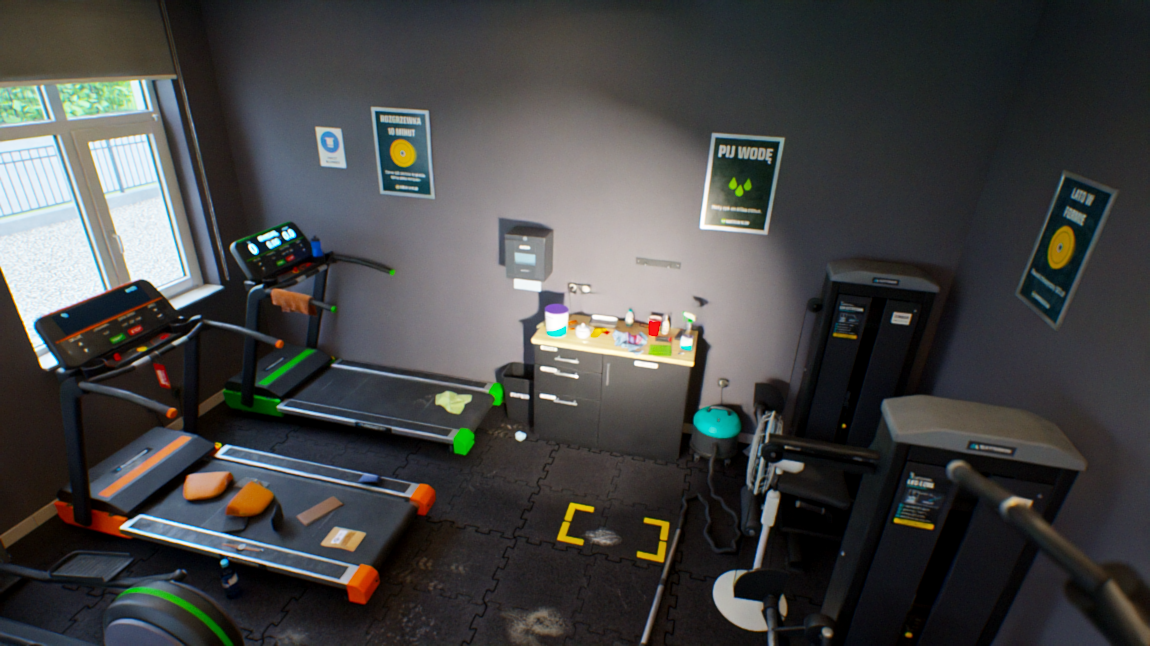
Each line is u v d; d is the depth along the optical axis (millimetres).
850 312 3732
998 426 2131
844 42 3425
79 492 3315
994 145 3461
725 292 4218
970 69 3336
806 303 4113
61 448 3730
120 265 4087
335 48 4151
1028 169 3066
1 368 3347
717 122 3764
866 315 3717
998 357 3103
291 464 3914
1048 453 2048
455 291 4746
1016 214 3124
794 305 4138
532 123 4043
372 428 4374
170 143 4330
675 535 3726
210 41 4351
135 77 3839
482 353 4935
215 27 4297
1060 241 2684
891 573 2419
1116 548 2098
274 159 4635
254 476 3821
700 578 3471
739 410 4586
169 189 4372
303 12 4099
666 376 4067
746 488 3912
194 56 4264
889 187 3685
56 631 3023
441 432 4293
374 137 4347
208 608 2482
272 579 3357
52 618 3088
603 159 4031
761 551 3166
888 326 3713
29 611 3120
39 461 3613
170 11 4039
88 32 3534
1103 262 2381
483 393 4816
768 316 4216
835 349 3856
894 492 2273
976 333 3387
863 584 2738
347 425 4528
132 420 4181
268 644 3001
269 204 4820
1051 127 2904
